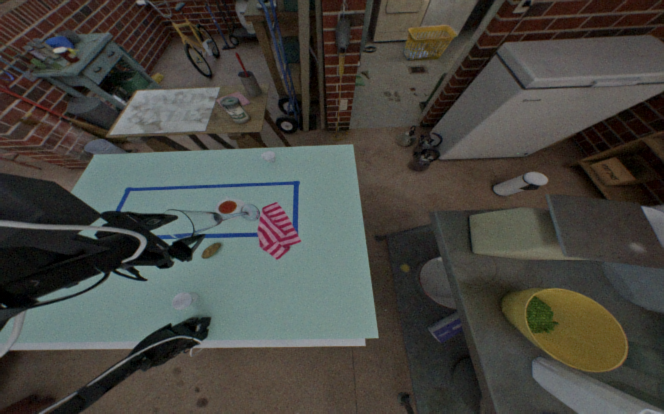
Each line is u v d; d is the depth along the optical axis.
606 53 0.908
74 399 0.307
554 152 1.658
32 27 1.465
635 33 1.045
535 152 1.666
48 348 0.570
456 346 0.891
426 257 1.074
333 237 0.685
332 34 1.016
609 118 1.489
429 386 0.833
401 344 1.100
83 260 0.181
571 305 0.385
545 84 0.874
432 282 1.012
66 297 0.169
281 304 0.596
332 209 0.734
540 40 1.070
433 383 0.837
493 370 0.378
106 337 0.574
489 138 1.314
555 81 0.859
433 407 0.803
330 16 0.937
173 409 1.014
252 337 0.560
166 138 1.093
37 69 1.436
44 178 1.748
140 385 1.063
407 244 1.110
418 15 2.255
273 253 0.664
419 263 1.061
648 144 1.160
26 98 1.420
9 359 1.141
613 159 1.326
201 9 2.531
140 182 0.826
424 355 0.881
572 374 0.327
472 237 0.482
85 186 0.828
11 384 1.087
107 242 0.198
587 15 0.958
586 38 0.971
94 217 0.134
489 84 1.088
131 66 1.961
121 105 1.798
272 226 0.690
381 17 2.266
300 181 0.797
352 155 0.848
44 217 0.111
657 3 0.916
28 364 1.126
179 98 1.063
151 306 0.607
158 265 0.231
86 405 0.310
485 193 1.508
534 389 0.364
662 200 1.269
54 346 0.572
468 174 1.592
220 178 0.819
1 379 1.099
